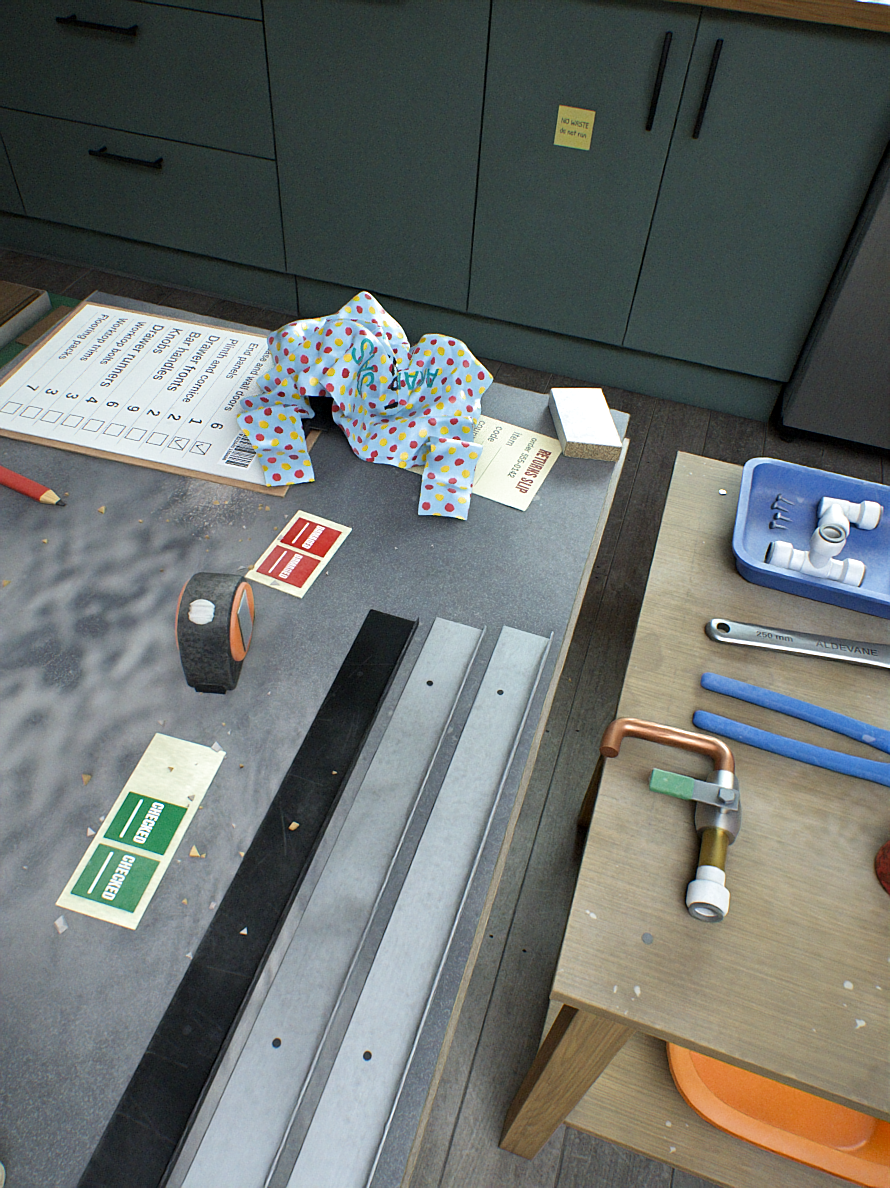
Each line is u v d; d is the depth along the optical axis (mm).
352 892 500
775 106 1624
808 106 1607
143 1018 451
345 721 577
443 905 497
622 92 1691
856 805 640
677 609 762
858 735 670
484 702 593
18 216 2457
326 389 738
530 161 1842
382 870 509
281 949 478
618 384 2211
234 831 523
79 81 2049
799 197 1721
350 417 738
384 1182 408
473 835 527
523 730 581
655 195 1808
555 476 759
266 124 1974
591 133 1761
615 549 1834
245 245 2224
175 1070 434
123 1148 411
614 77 1677
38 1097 425
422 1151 1089
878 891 596
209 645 558
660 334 2026
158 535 688
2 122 2199
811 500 857
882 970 560
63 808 528
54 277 2463
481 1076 1148
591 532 713
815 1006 543
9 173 2304
